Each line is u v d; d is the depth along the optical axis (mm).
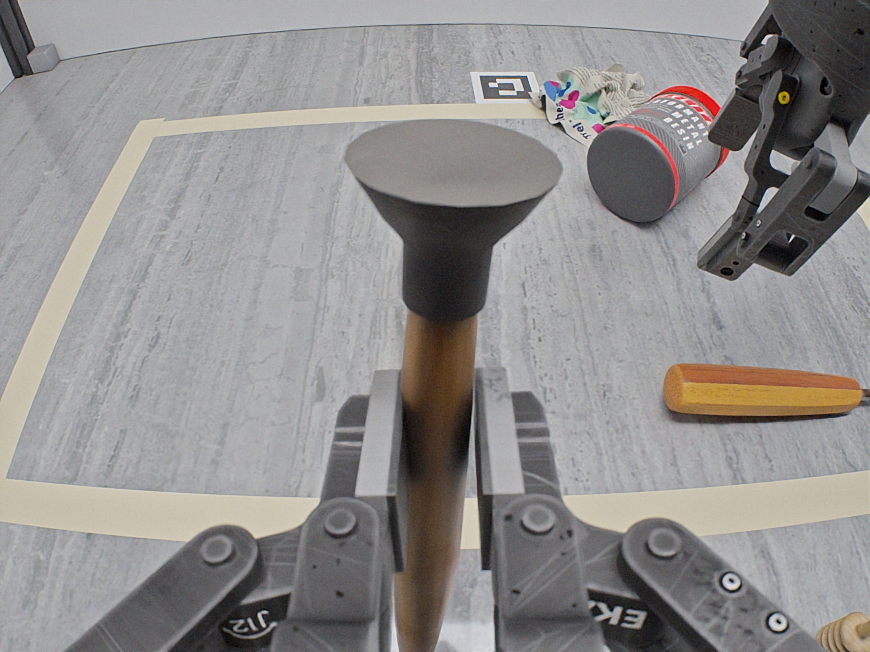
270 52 620
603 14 639
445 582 156
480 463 103
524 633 68
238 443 318
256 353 357
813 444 306
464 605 262
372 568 83
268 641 90
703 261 268
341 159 482
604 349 354
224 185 465
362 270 400
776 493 288
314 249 414
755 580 260
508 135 97
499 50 608
